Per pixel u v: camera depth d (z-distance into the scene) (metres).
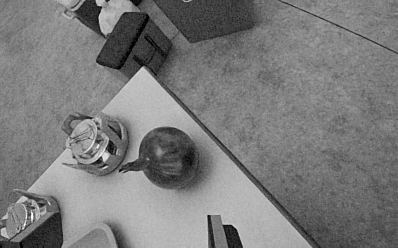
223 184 0.314
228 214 0.297
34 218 0.421
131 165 0.300
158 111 0.416
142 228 0.352
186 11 1.167
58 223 0.151
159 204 0.352
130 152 0.415
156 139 0.304
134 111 0.445
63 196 0.462
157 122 0.409
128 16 1.343
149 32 1.309
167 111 0.406
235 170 0.313
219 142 0.342
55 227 0.147
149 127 0.414
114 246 0.339
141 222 0.356
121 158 0.411
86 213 0.417
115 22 1.472
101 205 0.407
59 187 0.477
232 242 0.114
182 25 1.258
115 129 0.452
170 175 0.294
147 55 1.343
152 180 0.312
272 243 0.261
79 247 0.384
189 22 1.232
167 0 1.119
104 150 0.398
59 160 0.508
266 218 0.273
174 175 0.294
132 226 0.361
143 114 0.431
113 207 0.392
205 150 0.345
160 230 0.336
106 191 0.412
